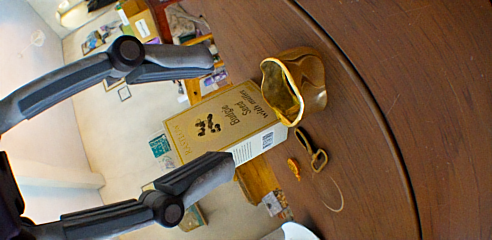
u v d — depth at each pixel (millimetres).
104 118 3434
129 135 3331
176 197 70
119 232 55
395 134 92
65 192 2288
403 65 65
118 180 3191
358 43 90
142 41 1274
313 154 206
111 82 3566
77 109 3529
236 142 234
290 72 129
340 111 142
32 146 1967
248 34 221
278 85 188
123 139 3325
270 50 198
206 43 2700
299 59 132
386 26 62
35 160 1937
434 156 61
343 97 131
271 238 2698
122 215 57
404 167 93
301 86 130
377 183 125
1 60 1614
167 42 1444
